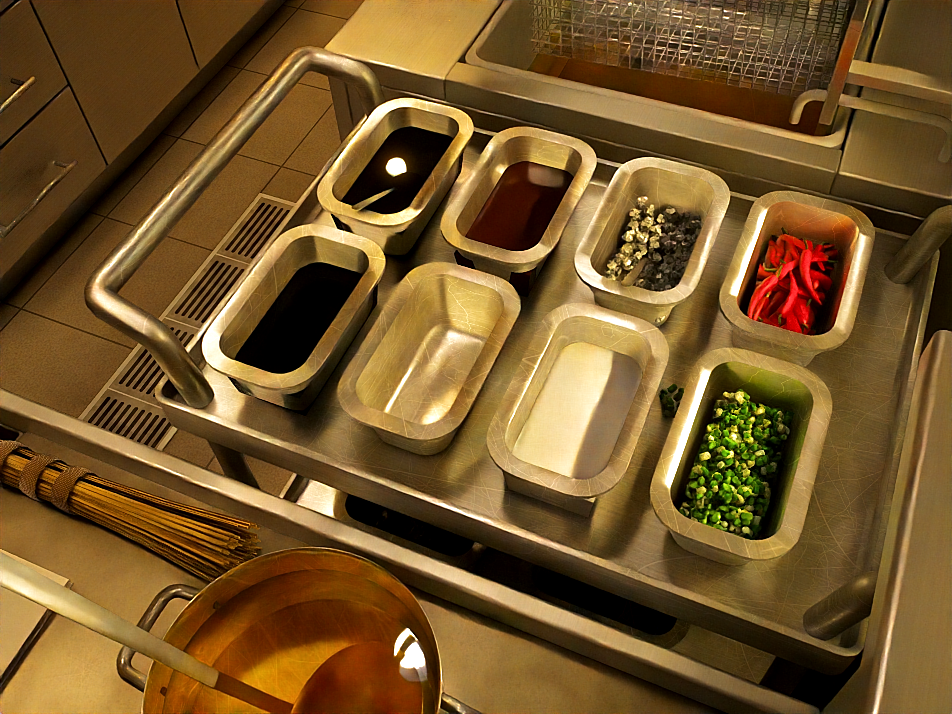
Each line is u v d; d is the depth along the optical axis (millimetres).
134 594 771
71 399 1859
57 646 747
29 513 821
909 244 828
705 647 986
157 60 2166
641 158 880
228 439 786
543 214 882
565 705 703
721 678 676
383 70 998
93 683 728
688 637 993
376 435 783
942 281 911
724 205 838
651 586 671
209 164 843
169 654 617
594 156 884
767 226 850
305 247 845
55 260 2093
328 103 2388
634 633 897
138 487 832
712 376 737
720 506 687
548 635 723
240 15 2405
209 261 2067
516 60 1127
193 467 801
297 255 846
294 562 670
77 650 744
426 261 900
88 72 1979
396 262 901
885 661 276
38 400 1861
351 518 983
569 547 688
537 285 876
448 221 840
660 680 699
